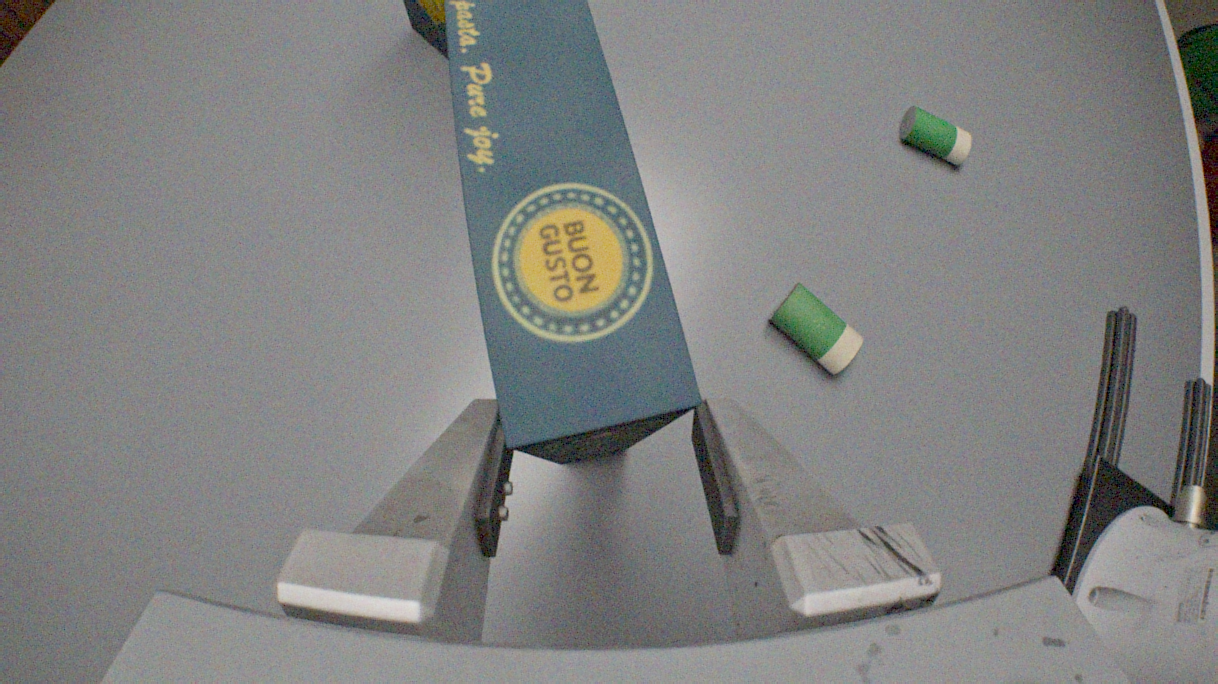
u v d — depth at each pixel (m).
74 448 0.246
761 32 0.357
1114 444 0.287
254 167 0.303
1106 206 0.358
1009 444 0.299
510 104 0.109
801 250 0.316
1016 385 0.309
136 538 0.239
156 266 0.281
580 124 0.109
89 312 0.268
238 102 0.314
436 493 0.072
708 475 0.092
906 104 0.354
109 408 0.256
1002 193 0.345
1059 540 0.286
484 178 0.104
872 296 0.313
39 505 0.232
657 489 0.278
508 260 0.101
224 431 0.263
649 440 0.284
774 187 0.325
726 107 0.337
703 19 0.356
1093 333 0.325
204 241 0.288
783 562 0.057
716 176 0.323
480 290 0.099
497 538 0.083
